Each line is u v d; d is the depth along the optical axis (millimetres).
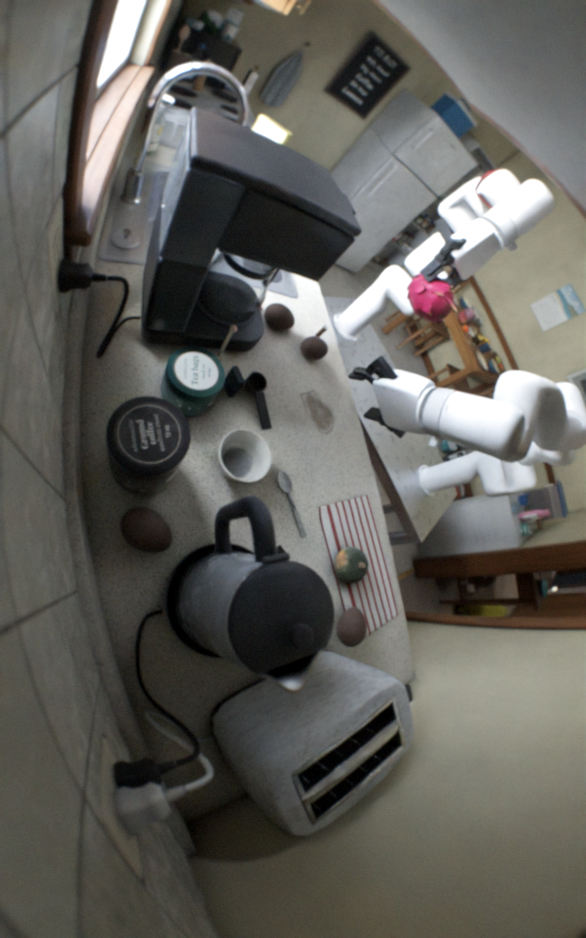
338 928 132
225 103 822
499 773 294
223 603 256
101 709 212
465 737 399
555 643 563
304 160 297
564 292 1739
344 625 520
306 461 599
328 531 590
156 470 316
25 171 71
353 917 144
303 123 1386
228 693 407
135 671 341
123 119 237
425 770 354
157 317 390
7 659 82
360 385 988
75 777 96
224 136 208
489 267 2206
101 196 215
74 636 207
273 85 1027
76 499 296
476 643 722
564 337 1853
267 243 312
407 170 1491
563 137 60
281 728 302
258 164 226
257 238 301
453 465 957
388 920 133
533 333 2060
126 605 359
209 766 185
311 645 271
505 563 1559
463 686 552
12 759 55
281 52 798
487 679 544
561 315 1818
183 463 453
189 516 442
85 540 314
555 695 402
